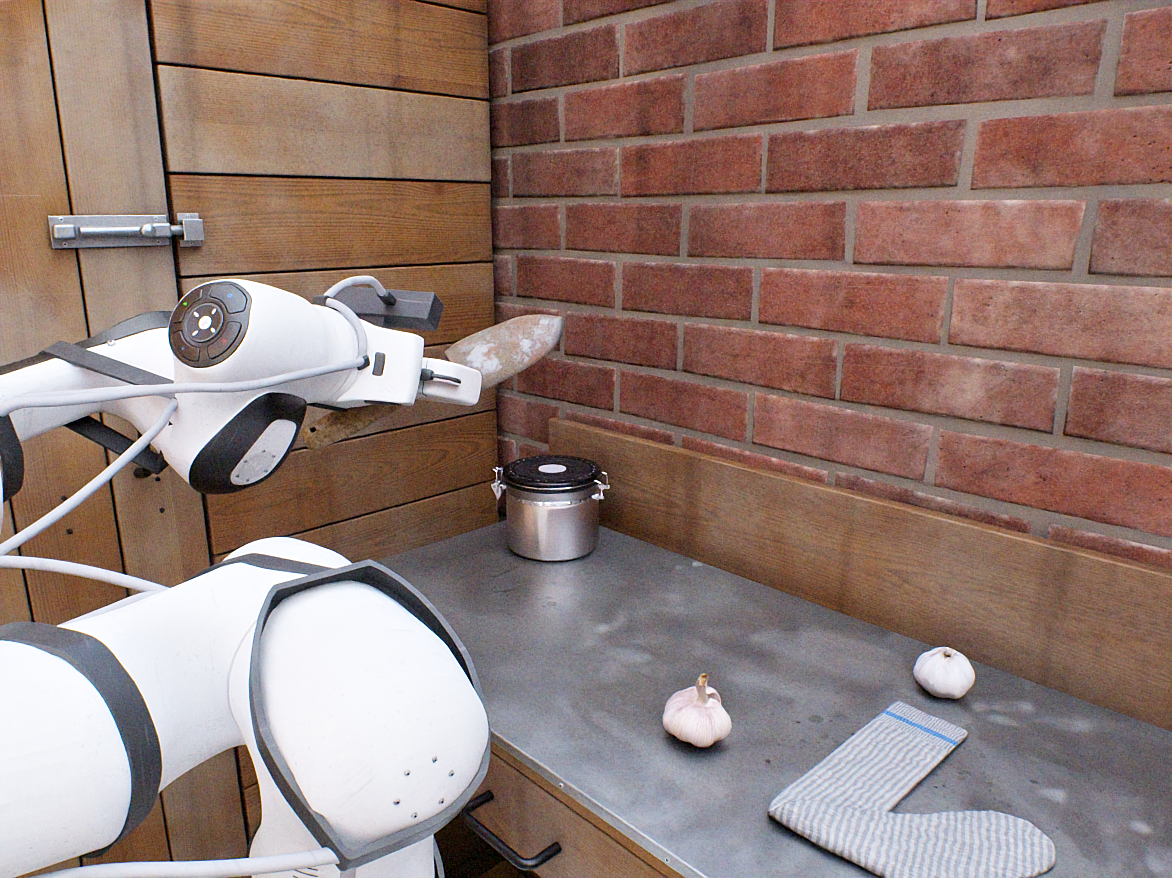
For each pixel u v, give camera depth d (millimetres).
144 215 917
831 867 558
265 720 388
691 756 677
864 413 898
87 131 866
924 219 811
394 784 369
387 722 371
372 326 728
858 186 853
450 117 1172
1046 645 768
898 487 884
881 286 856
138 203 914
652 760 672
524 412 1321
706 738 669
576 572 1031
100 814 366
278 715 389
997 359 787
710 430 1055
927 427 848
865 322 876
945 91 776
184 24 910
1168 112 655
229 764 1118
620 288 1125
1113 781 640
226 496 1047
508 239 1271
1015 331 768
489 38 1224
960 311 801
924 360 836
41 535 907
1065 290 732
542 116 1171
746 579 1010
